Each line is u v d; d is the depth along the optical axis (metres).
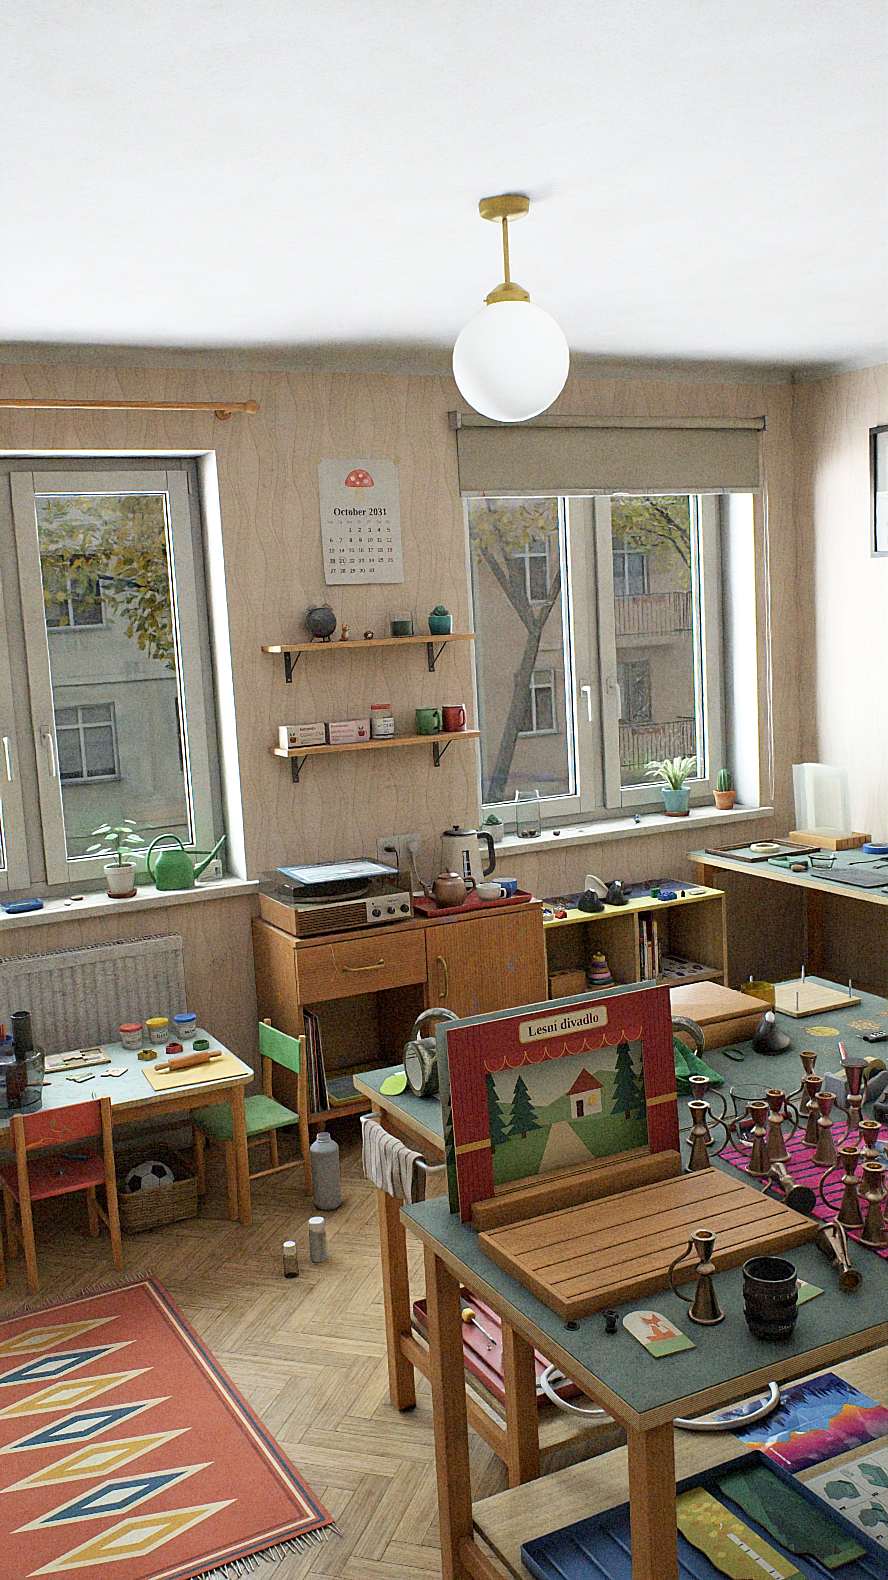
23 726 4.472
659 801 5.613
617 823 5.414
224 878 4.721
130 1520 2.724
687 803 5.514
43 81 2.129
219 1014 4.657
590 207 2.983
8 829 4.460
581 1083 2.375
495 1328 2.989
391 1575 2.538
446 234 3.138
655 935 5.050
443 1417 2.328
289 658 4.645
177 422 4.403
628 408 5.159
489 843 4.908
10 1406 3.145
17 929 4.328
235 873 4.754
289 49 2.058
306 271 3.410
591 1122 2.388
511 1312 1.995
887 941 5.361
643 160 2.678
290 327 4.072
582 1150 2.382
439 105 2.323
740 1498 2.372
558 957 5.226
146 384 4.348
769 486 5.490
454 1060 2.217
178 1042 4.286
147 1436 3.001
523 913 4.652
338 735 4.626
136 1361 3.307
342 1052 4.855
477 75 2.199
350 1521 2.695
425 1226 2.255
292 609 4.637
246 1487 2.807
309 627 4.584
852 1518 2.327
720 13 2.012
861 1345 1.874
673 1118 2.417
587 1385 1.819
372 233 3.096
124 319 3.842
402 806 4.893
